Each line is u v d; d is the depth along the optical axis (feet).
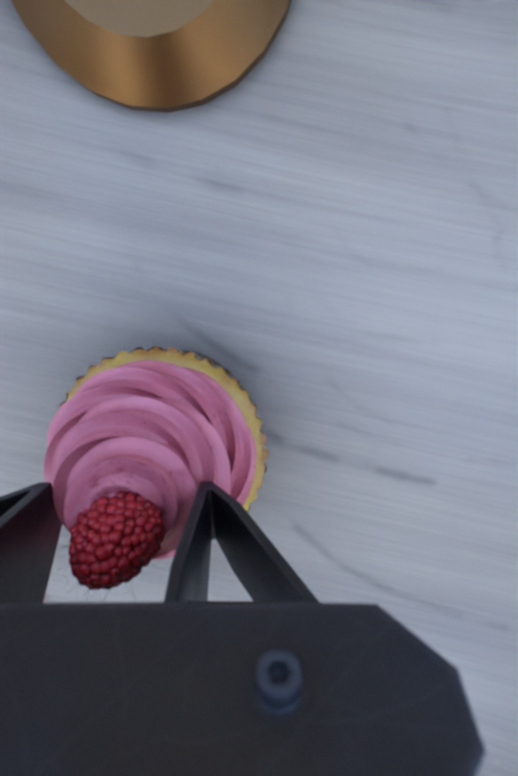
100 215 0.548
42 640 0.187
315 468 0.604
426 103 0.507
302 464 0.604
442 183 0.523
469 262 0.539
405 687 0.171
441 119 0.509
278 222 0.540
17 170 0.542
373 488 0.606
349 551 0.628
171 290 0.563
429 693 0.170
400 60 0.499
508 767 0.684
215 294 0.561
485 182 0.520
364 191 0.528
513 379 0.566
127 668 0.178
